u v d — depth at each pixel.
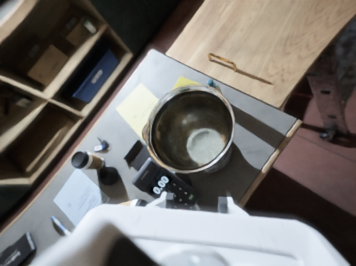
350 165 1.289
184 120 0.581
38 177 2.049
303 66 0.633
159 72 0.818
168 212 0.189
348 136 1.336
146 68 0.847
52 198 0.802
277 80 0.646
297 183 1.341
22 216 0.819
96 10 1.612
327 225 1.239
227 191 0.595
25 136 2.095
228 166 0.615
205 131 0.621
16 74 1.780
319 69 0.855
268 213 1.343
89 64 2.218
